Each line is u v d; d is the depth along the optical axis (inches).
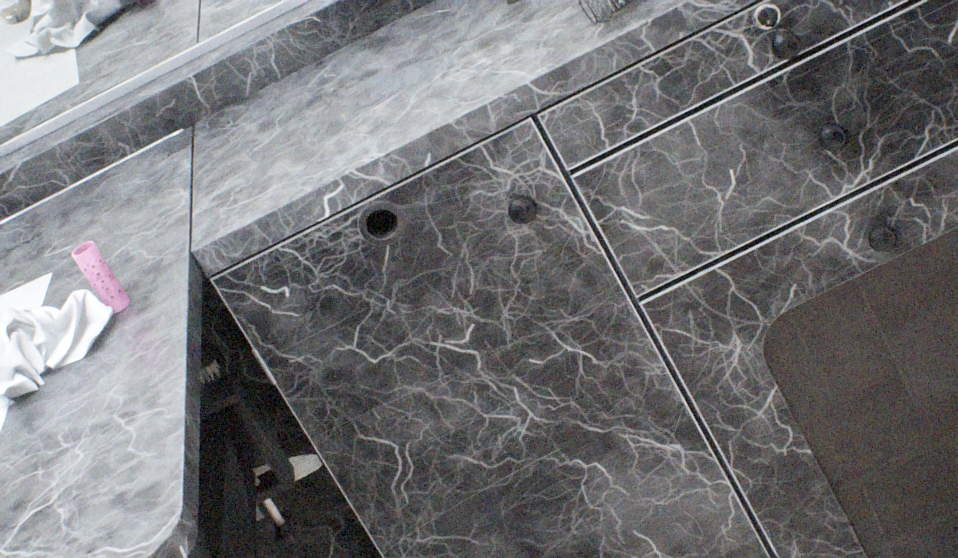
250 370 103.76
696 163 99.21
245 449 99.13
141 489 85.03
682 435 103.85
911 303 115.68
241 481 96.40
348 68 106.64
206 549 91.38
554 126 98.16
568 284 100.82
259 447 100.49
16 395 94.74
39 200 110.61
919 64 98.29
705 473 104.62
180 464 85.18
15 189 110.33
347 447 102.92
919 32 97.78
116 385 92.34
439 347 101.48
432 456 103.37
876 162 99.76
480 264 100.20
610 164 98.95
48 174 110.17
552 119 98.04
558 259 100.37
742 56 97.62
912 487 115.69
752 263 101.07
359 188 98.43
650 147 98.80
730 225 100.35
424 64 103.21
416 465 103.47
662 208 99.85
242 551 92.32
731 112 98.48
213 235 99.16
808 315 115.52
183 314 94.59
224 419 98.95
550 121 98.07
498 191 99.05
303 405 102.03
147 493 84.61
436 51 103.73
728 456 104.39
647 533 105.52
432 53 103.75
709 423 103.73
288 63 109.02
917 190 100.36
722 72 97.81
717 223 100.27
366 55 106.88
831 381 116.93
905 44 97.93
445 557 105.25
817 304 115.34
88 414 91.48
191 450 86.79
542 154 98.58
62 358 96.14
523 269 100.42
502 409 102.77
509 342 101.62
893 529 113.88
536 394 102.62
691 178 99.44
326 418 102.34
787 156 99.38
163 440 87.15
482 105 97.48
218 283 99.68
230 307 100.12
